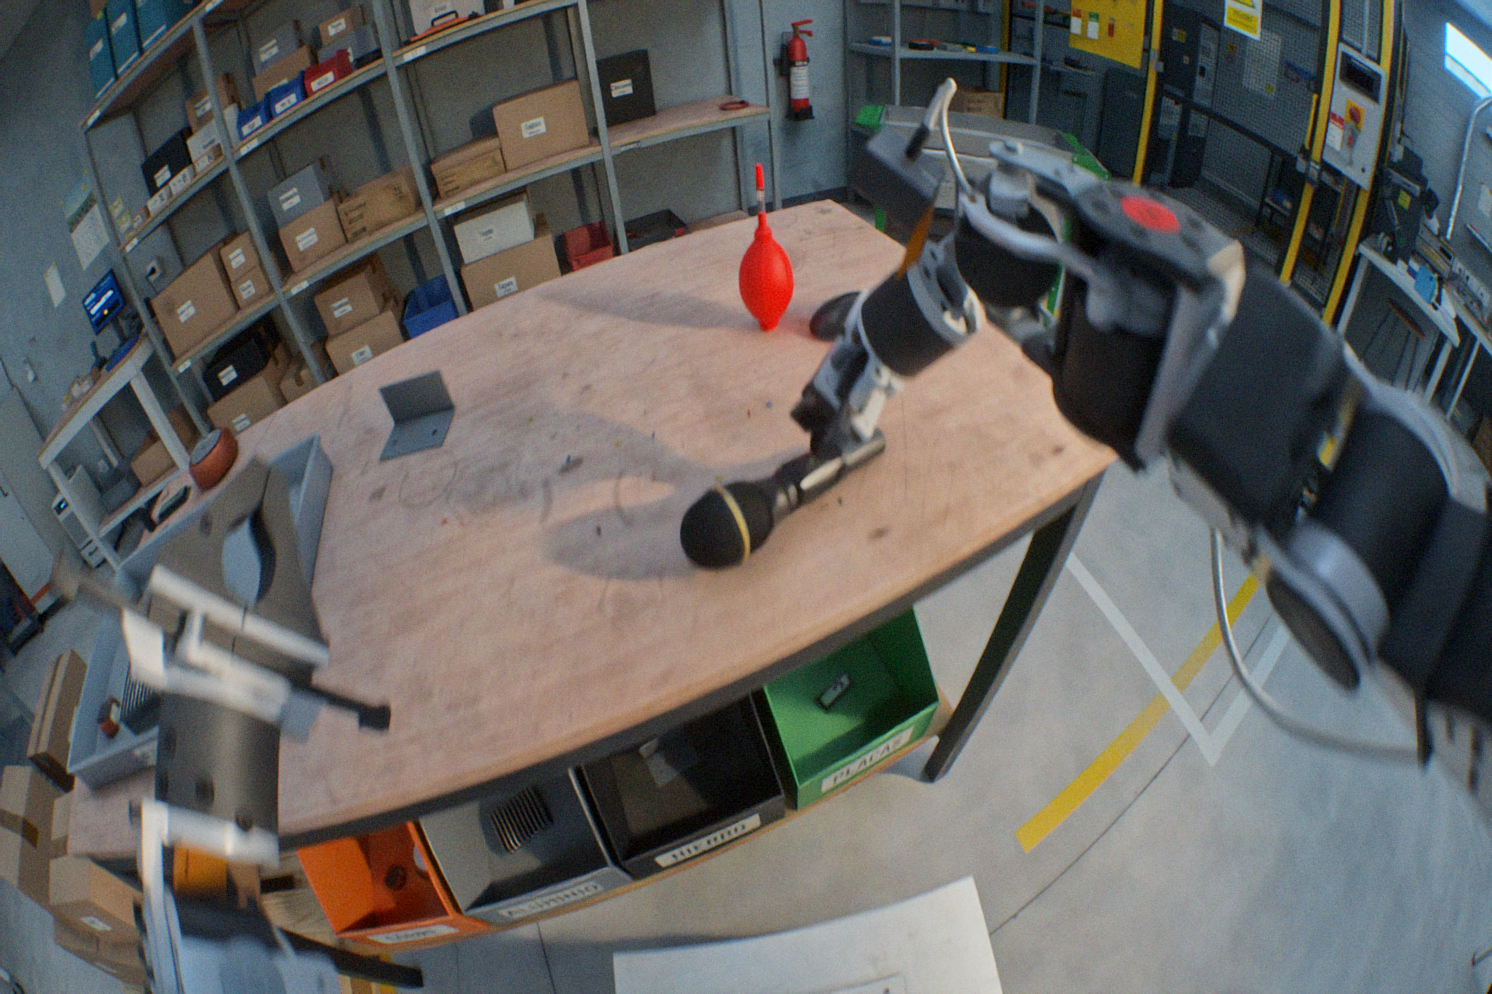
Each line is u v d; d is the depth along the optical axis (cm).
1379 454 8.2
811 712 95.7
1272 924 54.5
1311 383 10.5
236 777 11.3
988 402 47.8
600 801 71.9
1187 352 14.7
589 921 88.6
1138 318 17.2
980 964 44.3
